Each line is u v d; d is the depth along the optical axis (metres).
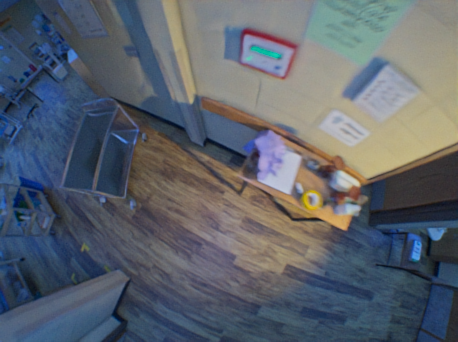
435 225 0.748
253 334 1.265
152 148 1.984
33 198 1.403
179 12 0.546
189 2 0.480
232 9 0.467
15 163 1.916
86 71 1.616
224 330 1.289
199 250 1.611
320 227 1.681
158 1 0.429
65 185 1.053
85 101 2.348
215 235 1.666
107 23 0.690
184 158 1.940
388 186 1.489
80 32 0.814
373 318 1.174
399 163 0.653
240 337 1.253
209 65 0.854
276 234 1.668
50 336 0.374
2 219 0.780
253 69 0.749
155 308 1.353
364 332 1.113
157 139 2.025
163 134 2.049
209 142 2.006
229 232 1.678
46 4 0.510
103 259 1.505
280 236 1.660
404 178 1.234
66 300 0.597
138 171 1.884
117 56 1.070
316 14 0.345
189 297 1.429
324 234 1.652
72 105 2.347
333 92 0.615
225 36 0.619
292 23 0.428
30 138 2.131
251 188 1.832
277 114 0.986
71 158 1.140
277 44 0.517
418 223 0.918
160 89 1.362
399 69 0.315
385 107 0.460
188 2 0.481
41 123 2.257
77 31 0.815
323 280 1.467
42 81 2.951
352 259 1.525
